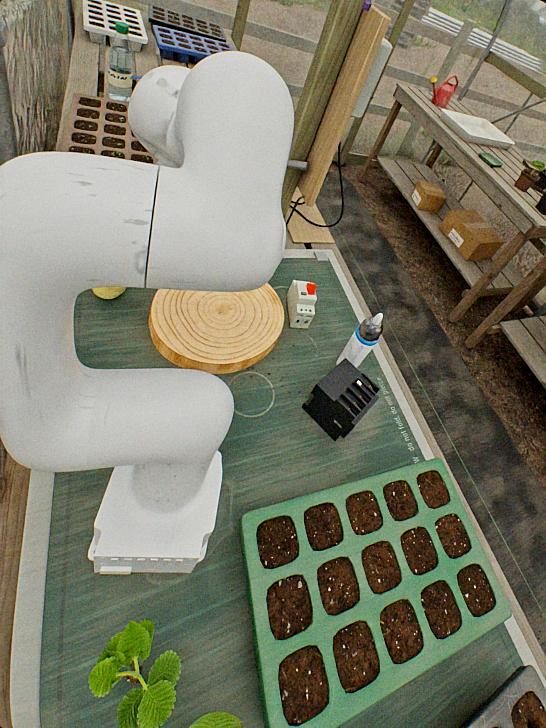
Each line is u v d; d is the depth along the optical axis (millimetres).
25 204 199
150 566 434
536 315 2533
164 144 357
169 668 370
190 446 340
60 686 374
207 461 379
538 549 1485
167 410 330
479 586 524
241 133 242
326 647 421
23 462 290
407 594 484
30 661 380
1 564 437
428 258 2685
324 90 854
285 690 390
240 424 620
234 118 241
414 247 2719
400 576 499
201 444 346
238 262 247
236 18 2151
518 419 1933
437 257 2737
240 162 242
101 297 674
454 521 575
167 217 225
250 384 676
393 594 479
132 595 438
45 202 201
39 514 460
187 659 419
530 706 451
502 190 1956
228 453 582
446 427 1734
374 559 501
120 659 345
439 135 2333
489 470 1656
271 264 261
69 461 300
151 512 433
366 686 412
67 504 472
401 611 472
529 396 2079
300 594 448
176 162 368
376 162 2982
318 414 659
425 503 579
